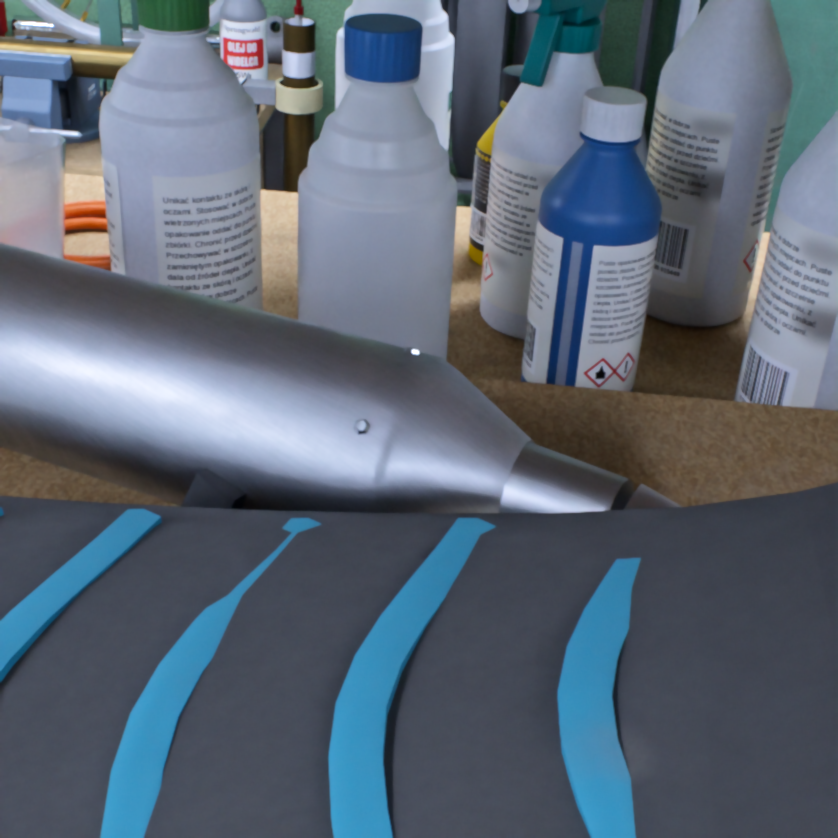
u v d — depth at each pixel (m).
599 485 0.418
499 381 0.586
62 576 0.357
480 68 1.883
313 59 2.078
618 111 0.658
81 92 2.104
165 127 0.632
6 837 0.279
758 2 0.767
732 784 0.254
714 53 0.773
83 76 2.021
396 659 0.308
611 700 0.282
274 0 2.541
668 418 0.565
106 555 0.366
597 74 0.767
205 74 0.640
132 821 0.278
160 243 0.663
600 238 0.678
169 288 0.483
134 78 0.638
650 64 2.533
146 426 0.447
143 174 0.645
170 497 0.467
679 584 0.312
